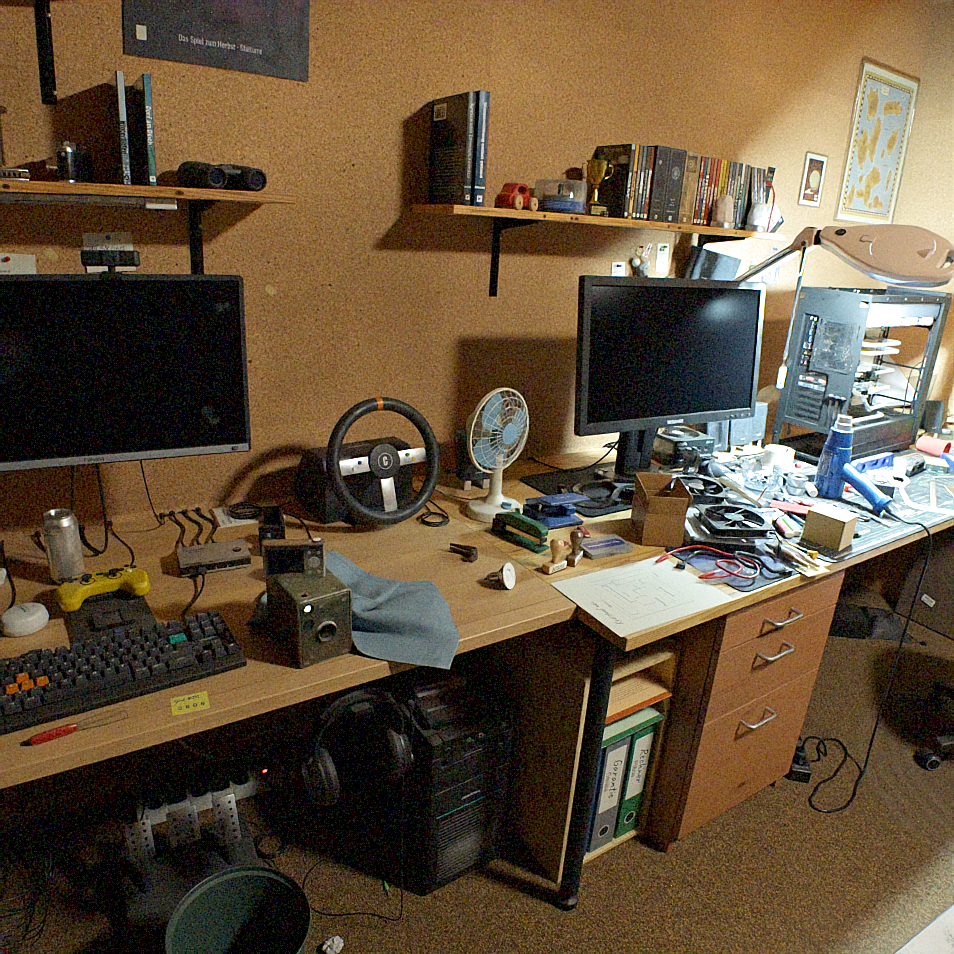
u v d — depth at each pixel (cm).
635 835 170.2
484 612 125.1
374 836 165.7
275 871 124.8
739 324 185.1
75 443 117.3
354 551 144.9
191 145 136.6
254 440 163.6
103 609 116.0
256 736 187.7
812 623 162.9
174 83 131.4
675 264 218.6
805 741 189.8
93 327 112.8
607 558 148.7
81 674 96.6
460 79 162.1
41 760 84.2
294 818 169.1
